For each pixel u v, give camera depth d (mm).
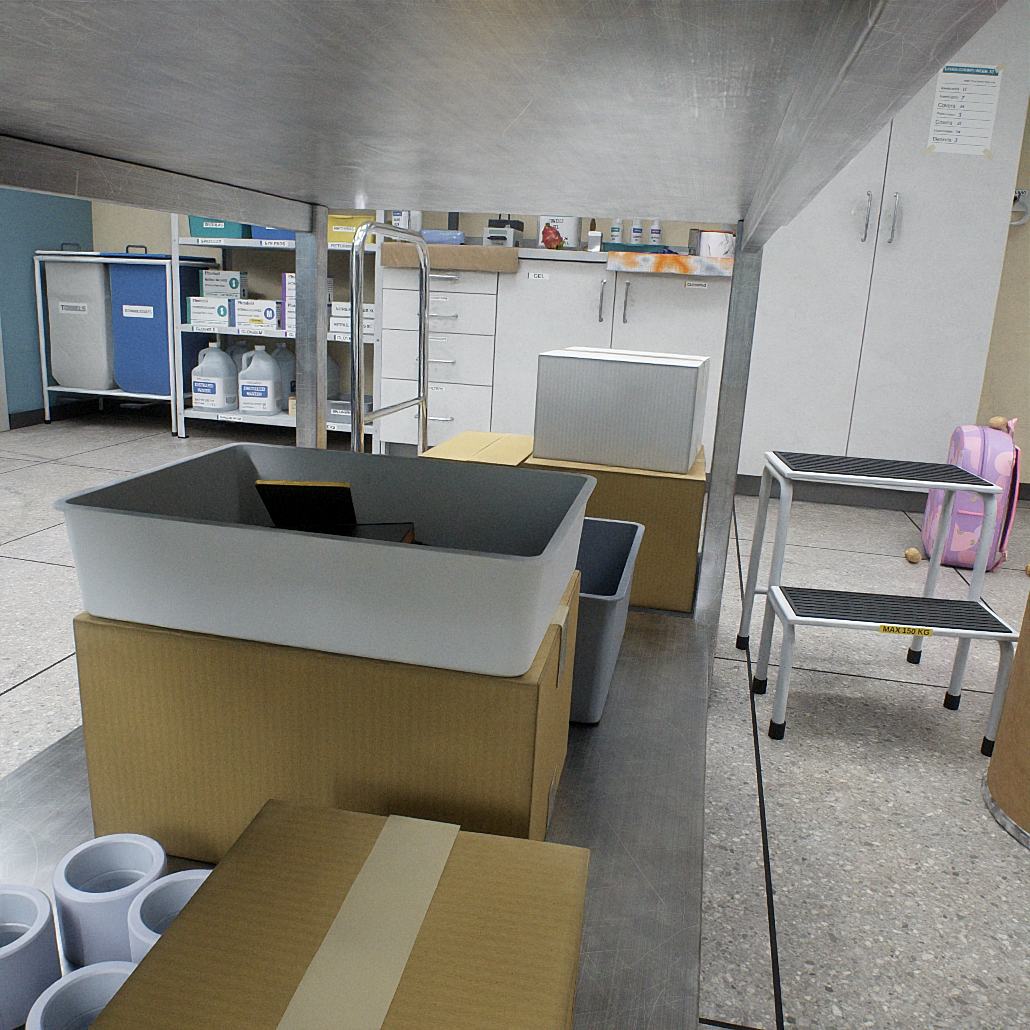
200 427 4224
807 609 1482
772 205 622
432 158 798
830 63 291
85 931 604
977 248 2959
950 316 3032
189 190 1022
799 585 2341
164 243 4233
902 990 943
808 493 3362
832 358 3157
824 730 1541
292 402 3866
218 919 462
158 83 524
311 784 699
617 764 944
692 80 456
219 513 916
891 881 1132
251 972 427
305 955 441
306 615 656
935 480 1549
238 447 948
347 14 373
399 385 3513
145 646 697
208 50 442
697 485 1552
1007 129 2848
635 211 1190
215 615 674
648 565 1606
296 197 1246
